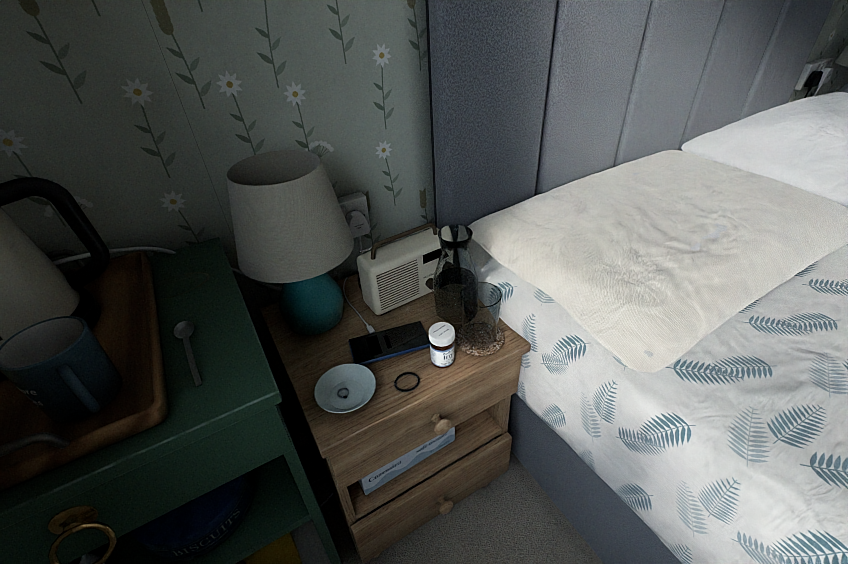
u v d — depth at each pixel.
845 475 0.509
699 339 0.672
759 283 0.731
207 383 0.546
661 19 1.048
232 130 0.773
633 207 0.873
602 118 1.117
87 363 0.485
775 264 0.758
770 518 0.498
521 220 0.882
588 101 1.061
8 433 0.496
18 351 0.488
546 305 0.772
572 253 0.785
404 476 0.929
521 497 1.145
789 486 0.504
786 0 1.269
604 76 1.047
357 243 1.029
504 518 1.106
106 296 0.692
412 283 0.897
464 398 0.819
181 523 0.678
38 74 0.617
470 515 1.115
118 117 0.684
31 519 0.462
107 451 0.477
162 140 0.728
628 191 0.932
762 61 1.362
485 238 0.890
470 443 0.983
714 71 1.254
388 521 0.910
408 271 0.874
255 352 0.585
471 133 0.933
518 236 0.858
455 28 0.798
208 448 0.535
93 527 0.485
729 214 0.850
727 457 0.541
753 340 0.686
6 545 0.463
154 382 0.515
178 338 0.614
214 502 0.701
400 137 0.947
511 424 1.144
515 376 0.876
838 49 1.715
